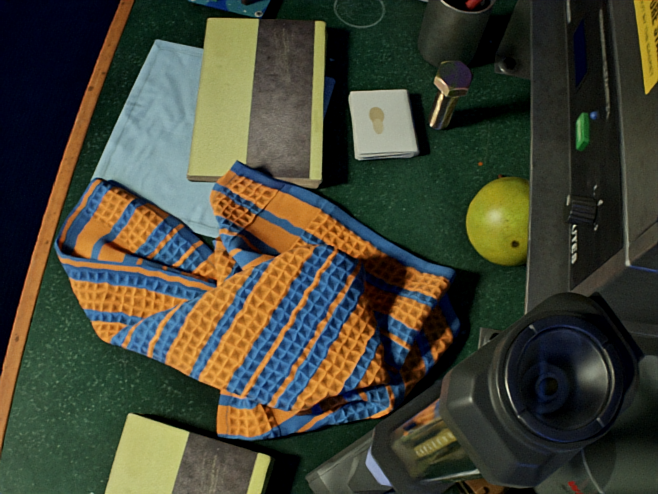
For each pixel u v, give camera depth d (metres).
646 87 0.328
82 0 1.573
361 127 0.581
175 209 0.555
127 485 0.461
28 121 1.445
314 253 0.498
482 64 0.628
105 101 0.588
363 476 0.451
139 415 0.483
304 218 0.556
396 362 0.495
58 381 0.500
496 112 0.610
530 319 0.178
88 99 0.588
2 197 1.377
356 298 0.496
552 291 0.427
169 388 0.506
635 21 0.350
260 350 0.480
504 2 0.658
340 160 0.581
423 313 0.507
